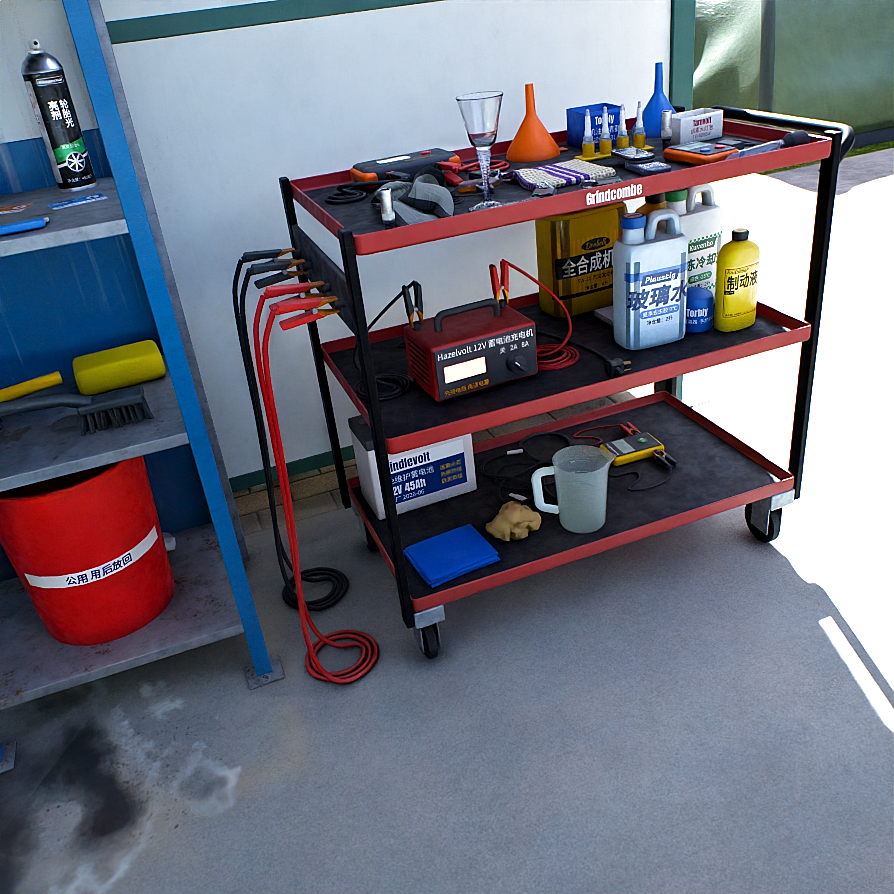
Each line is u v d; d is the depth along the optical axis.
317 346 1.779
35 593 1.574
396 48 1.797
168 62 1.661
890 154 4.839
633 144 1.648
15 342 1.686
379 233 1.246
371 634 1.776
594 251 1.799
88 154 1.497
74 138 1.455
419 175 1.386
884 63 4.971
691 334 1.701
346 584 1.915
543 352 1.701
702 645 1.647
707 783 1.378
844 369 2.592
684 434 2.034
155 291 1.311
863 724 1.446
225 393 1.991
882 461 2.134
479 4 1.818
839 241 3.626
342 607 1.862
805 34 4.828
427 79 1.847
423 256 2.018
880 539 1.869
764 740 1.439
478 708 1.568
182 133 1.723
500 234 2.063
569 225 1.749
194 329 1.902
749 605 1.731
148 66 1.652
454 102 1.889
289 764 1.502
